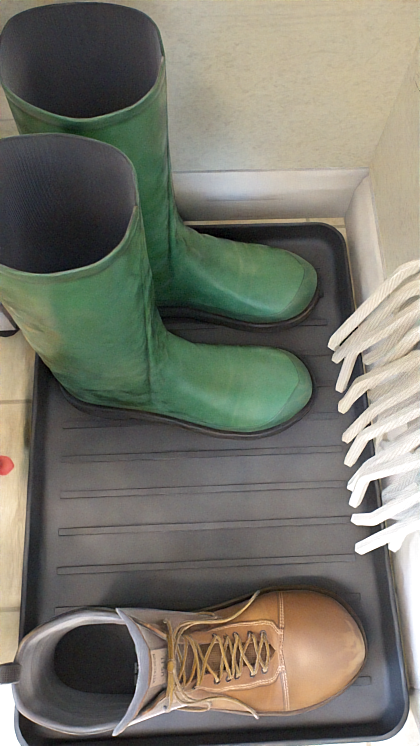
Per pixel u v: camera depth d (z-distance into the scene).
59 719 0.455
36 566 0.660
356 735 0.596
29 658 0.481
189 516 0.688
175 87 0.633
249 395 0.676
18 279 0.390
